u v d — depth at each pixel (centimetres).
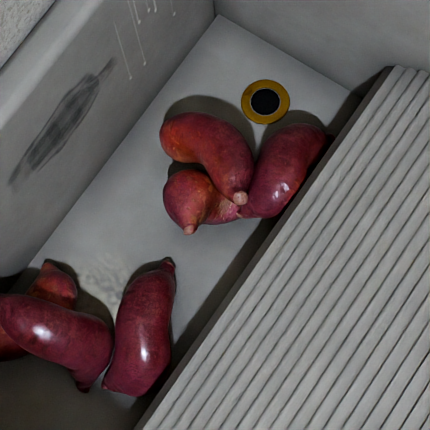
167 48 132.2
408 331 101.3
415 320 101.6
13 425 126.0
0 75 105.1
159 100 138.3
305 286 111.0
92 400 126.4
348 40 125.2
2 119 103.9
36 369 128.0
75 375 123.4
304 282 111.4
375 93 122.8
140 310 121.5
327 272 110.6
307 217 116.5
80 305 130.2
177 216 122.1
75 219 133.7
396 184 113.1
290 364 106.6
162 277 125.5
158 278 125.0
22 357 128.5
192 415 109.4
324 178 118.9
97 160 132.7
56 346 118.1
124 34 117.7
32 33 106.5
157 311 122.1
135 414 125.6
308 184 120.2
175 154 127.6
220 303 129.3
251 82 138.4
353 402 100.3
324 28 126.4
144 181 134.9
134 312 121.5
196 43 140.6
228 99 137.8
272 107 137.1
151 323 121.2
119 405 126.1
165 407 111.7
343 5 118.6
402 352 100.6
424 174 111.4
